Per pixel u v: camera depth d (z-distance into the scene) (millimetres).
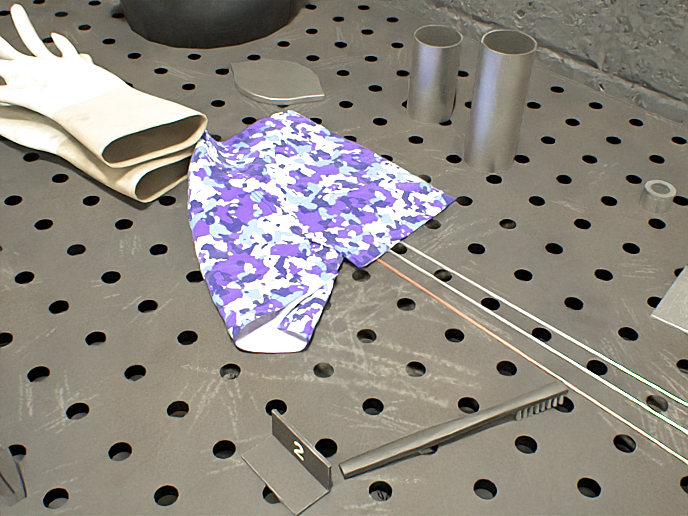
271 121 876
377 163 835
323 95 925
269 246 717
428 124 901
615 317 687
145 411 598
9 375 619
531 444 597
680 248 757
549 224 777
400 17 1095
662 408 629
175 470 562
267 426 592
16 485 538
